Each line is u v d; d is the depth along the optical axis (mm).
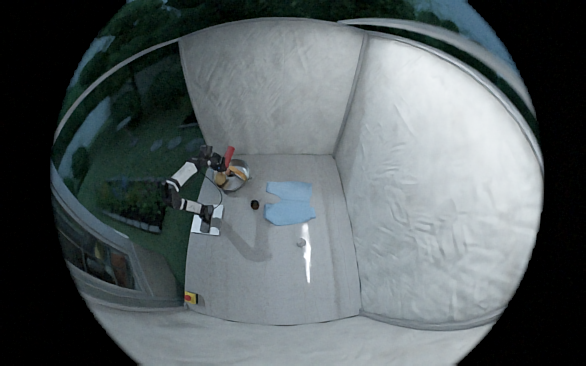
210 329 358
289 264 802
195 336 243
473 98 149
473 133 182
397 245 492
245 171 1163
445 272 231
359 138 857
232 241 851
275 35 567
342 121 1050
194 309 536
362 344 255
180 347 127
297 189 1103
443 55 178
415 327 214
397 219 518
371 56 575
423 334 151
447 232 269
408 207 460
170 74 2484
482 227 148
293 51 654
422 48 242
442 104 270
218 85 770
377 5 1634
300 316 612
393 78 468
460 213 233
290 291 705
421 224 382
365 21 285
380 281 554
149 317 190
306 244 882
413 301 307
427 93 318
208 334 303
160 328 168
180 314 396
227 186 1072
